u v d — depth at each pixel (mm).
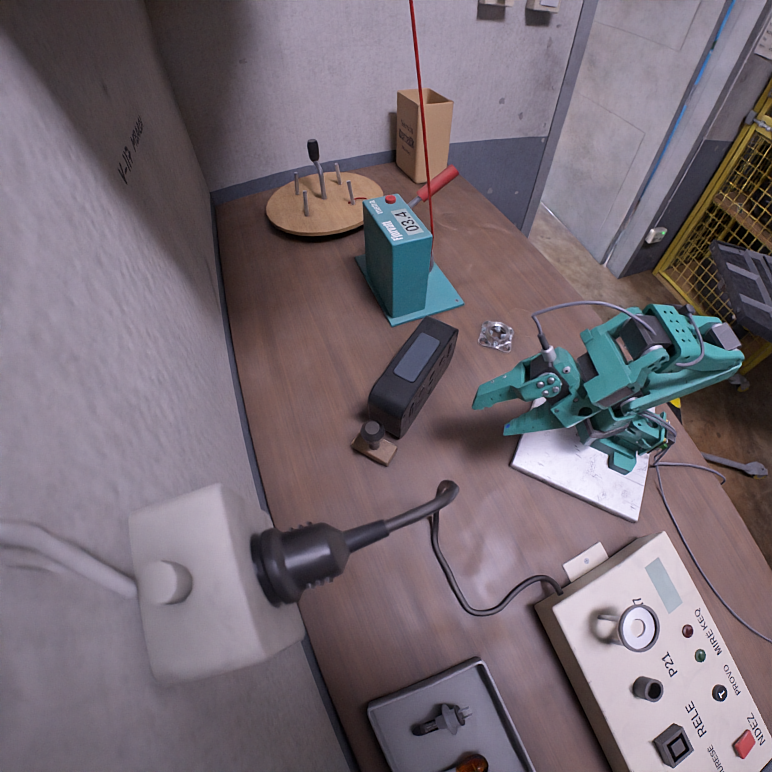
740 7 723
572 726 281
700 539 378
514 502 419
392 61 658
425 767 266
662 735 226
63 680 72
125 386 187
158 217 330
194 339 360
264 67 581
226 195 786
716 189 1358
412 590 368
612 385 257
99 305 177
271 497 423
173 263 351
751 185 1579
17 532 71
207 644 116
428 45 647
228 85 583
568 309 583
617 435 403
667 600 299
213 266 585
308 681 285
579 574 367
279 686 222
